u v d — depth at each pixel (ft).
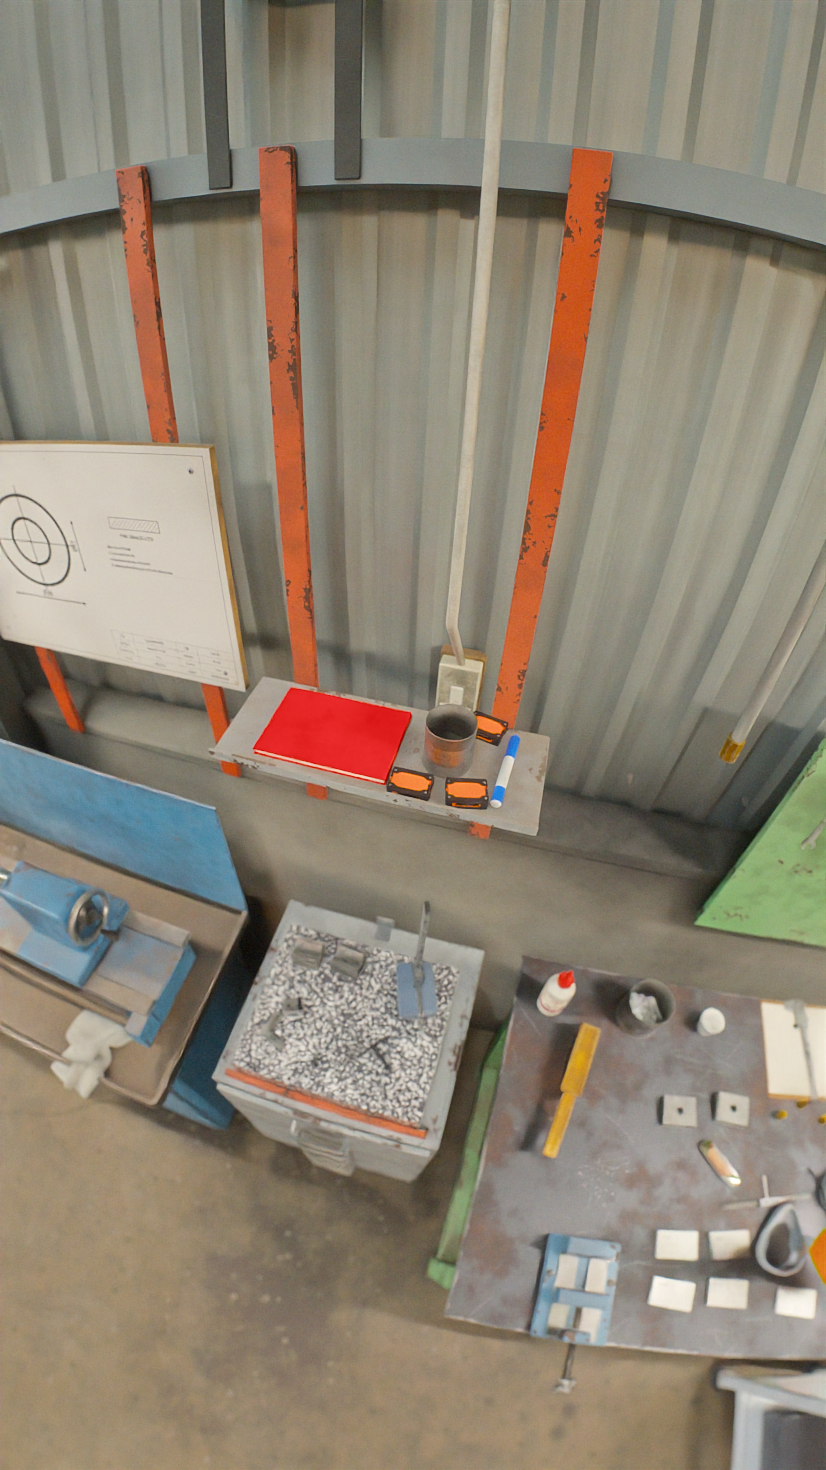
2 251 2.407
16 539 3.165
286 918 4.713
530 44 1.482
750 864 3.253
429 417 2.578
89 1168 4.935
